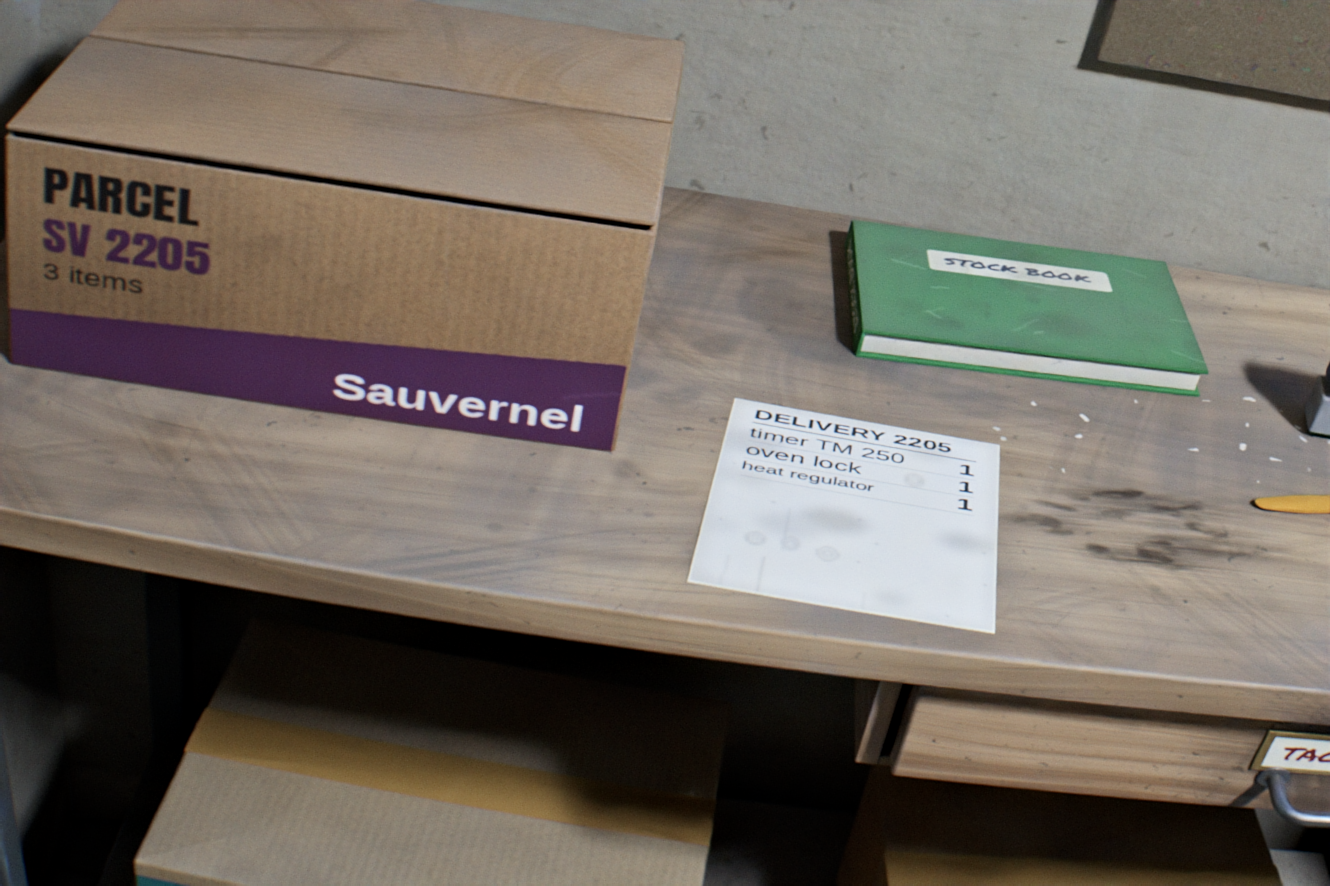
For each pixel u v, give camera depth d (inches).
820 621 35.65
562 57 42.40
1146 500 42.24
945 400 44.18
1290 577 40.69
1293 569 41.00
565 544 35.85
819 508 38.99
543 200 36.03
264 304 36.17
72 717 59.74
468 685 52.79
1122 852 55.52
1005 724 37.90
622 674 60.40
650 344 43.32
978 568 38.37
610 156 38.43
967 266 48.87
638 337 43.47
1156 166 52.55
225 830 45.05
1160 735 38.48
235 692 49.79
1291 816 38.23
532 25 43.68
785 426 41.50
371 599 33.87
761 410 41.86
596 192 36.86
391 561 34.00
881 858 53.44
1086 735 38.28
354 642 53.11
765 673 60.87
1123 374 46.56
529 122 38.98
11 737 54.04
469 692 52.53
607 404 38.37
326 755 48.60
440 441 37.85
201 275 35.66
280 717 49.43
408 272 36.22
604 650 59.80
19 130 33.54
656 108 41.08
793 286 47.44
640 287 37.06
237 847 44.65
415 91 39.03
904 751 38.07
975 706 37.56
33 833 57.45
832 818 62.43
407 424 38.09
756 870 59.29
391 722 50.52
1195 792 39.50
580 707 53.21
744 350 44.09
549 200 36.09
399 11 42.65
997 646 36.22
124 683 59.08
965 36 50.03
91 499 33.13
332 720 49.92
